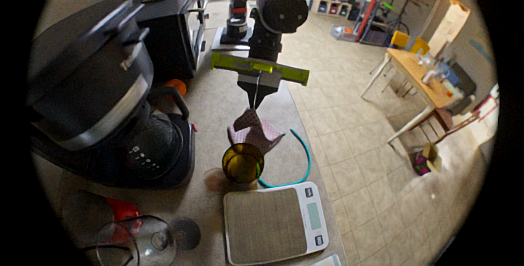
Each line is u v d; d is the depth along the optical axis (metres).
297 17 0.199
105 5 0.106
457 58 1.868
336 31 2.710
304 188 0.300
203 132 0.380
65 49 0.052
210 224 0.248
